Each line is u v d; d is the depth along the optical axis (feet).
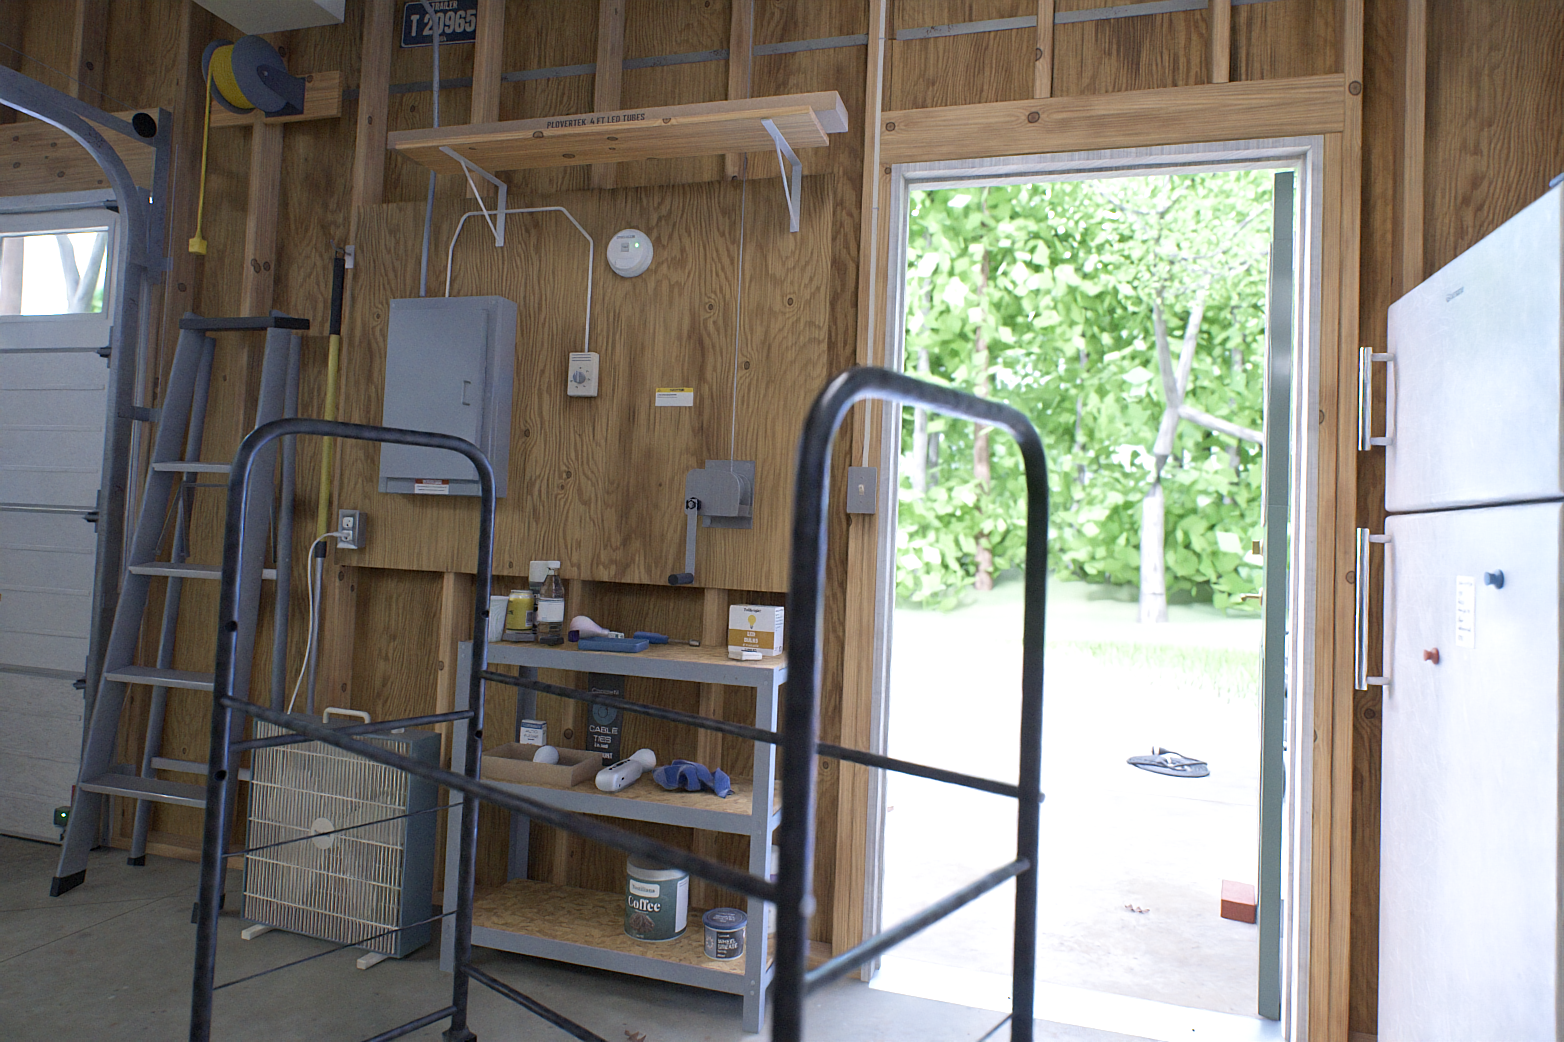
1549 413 4.451
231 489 5.103
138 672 8.985
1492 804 4.914
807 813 2.633
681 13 8.990
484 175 8.766
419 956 7.811
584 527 8.602
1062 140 7.645
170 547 10.278
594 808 7.299
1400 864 6.189
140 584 9.235
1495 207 7.026
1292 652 7.128
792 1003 2.600
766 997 7.372
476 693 6.271
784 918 2.613
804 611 2.647
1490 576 4.890
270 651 9.911
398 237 9.347
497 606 7.776
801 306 8.142
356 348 9.414
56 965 7.401
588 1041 5.389
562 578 8.636
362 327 9.408
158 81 10.791
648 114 7.711
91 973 7.298
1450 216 7.105
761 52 8.730
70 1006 6.809
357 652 9.608
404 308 8.906
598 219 8.738
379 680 9.516
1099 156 7.557
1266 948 7.334
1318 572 6.957
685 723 5.079
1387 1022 6.342
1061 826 12.148
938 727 18.160
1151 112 7.465
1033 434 3.788
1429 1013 5.647
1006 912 9.260
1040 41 7.739
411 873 7.720
